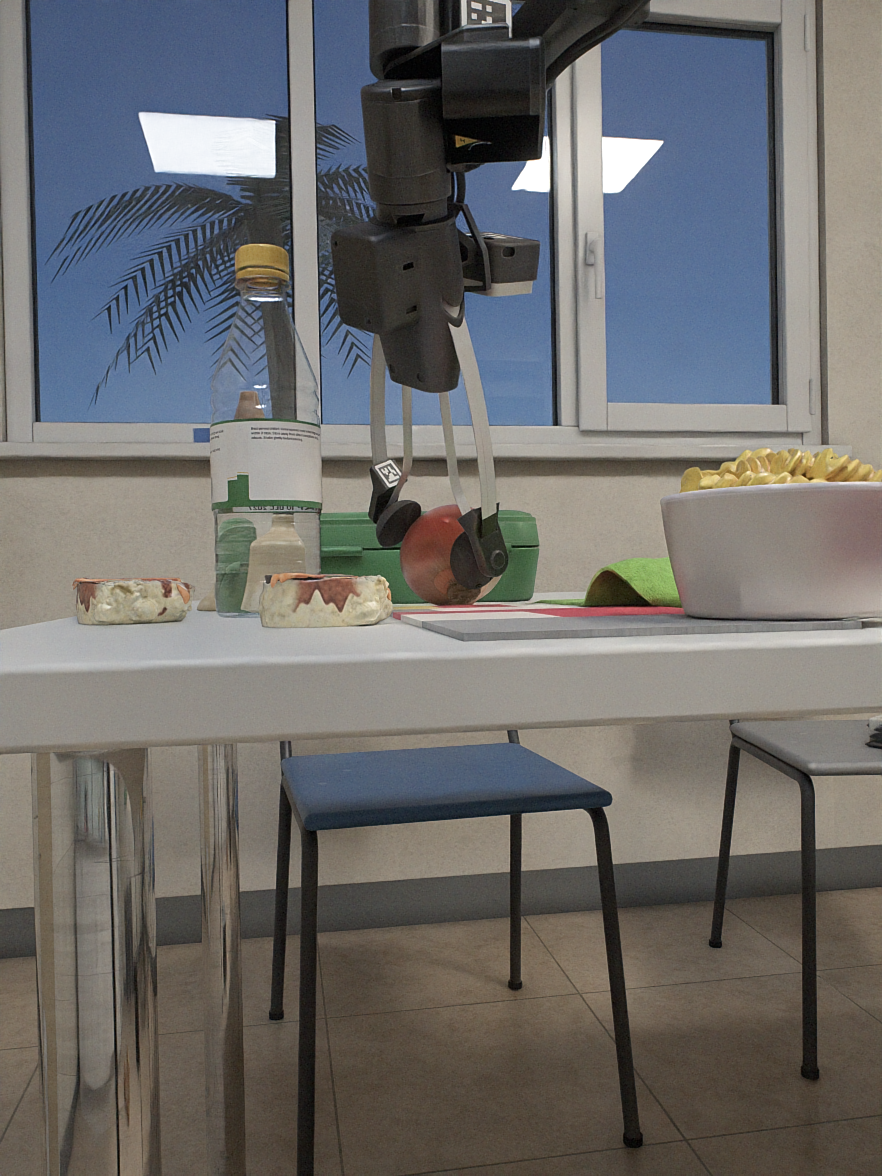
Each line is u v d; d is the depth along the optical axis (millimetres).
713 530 355
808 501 336
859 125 2214
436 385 570
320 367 2062
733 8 2161
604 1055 1484
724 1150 1235
